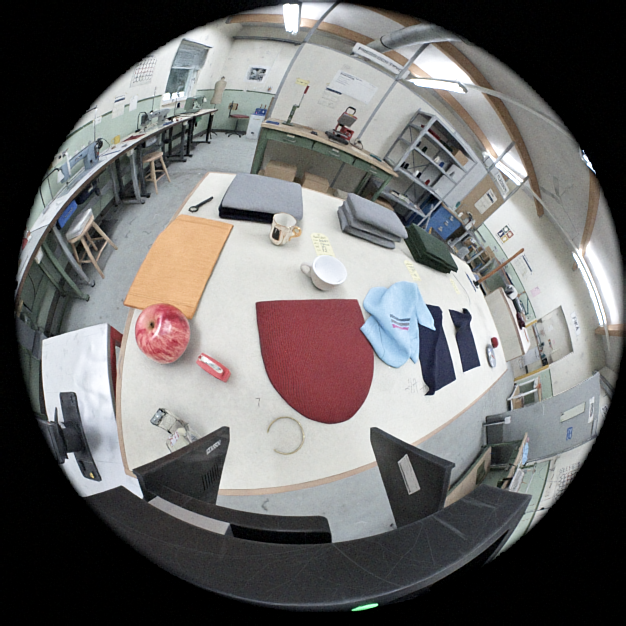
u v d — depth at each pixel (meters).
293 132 1.122
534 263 2.510
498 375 0.594
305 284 0.366
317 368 0.286
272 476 0.186
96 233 0.707
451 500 0.785
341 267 0.363
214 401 0.210
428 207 2.402
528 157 0.927
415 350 0.387
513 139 0.841
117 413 0.123
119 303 0.775
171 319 0.176
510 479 0.439
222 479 0.156
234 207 0.338
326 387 0.277
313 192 0.565
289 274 0.361
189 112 1.186
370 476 0.934
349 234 0.515
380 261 0.513
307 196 0.536
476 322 0.669
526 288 2.812
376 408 0.300
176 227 0.292
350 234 0.517
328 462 0.225
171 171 1.497
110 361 0.181
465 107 1.327
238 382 0.237
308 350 0.294
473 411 1.652
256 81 1.649
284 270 0.361
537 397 1.541
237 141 2.527
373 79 0.837
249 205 0.350
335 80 0.887
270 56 1.059
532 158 0.853
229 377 0.235
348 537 0.593
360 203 0.469
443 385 0.394
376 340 0.353
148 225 1.098
